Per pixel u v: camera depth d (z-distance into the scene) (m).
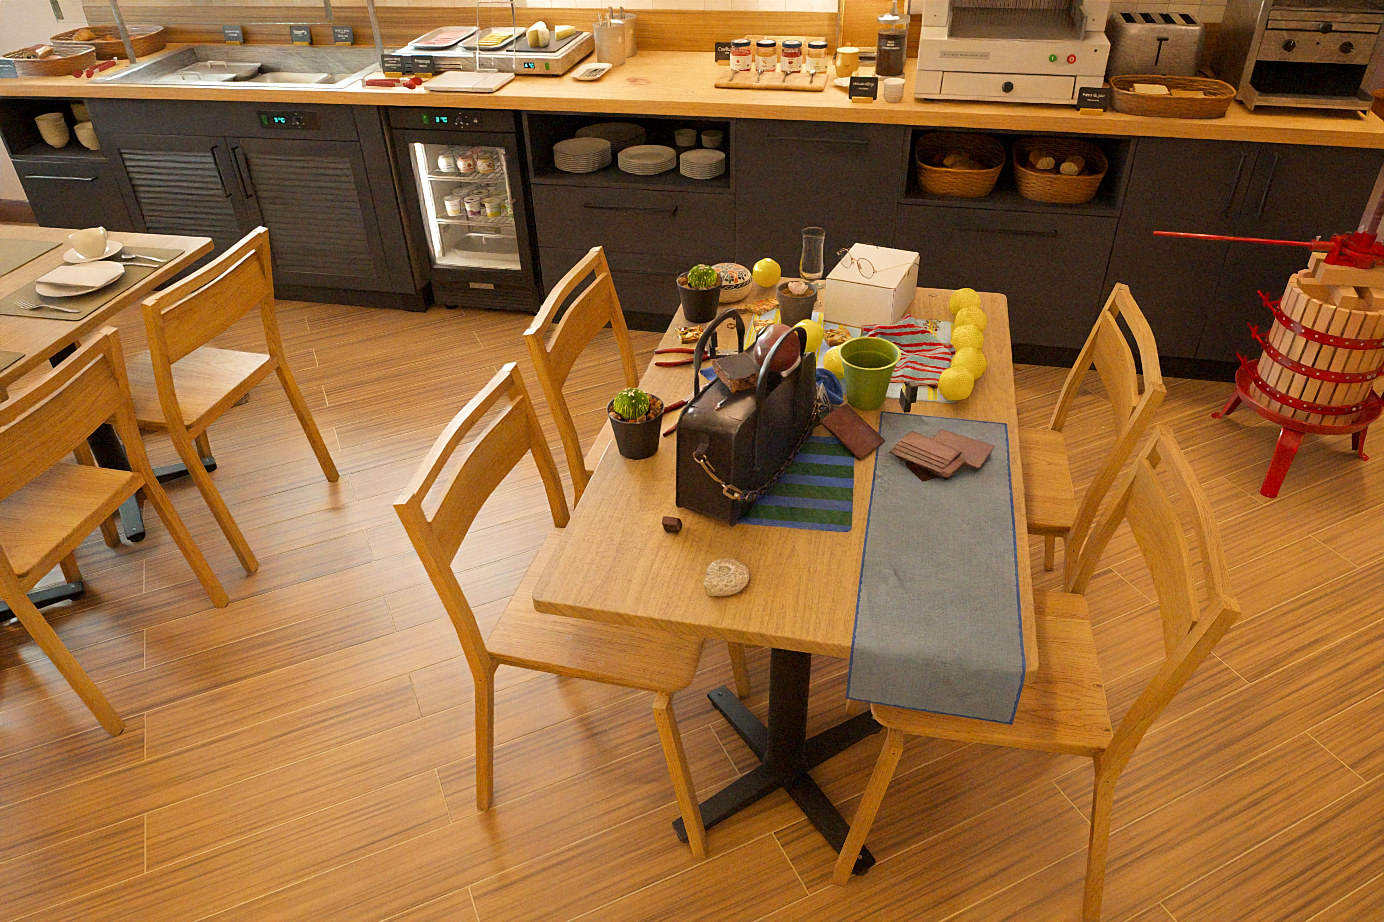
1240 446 3.002
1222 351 3.204
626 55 3.609
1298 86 2.913
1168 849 1.894
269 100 3.435
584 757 2.119
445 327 3.803
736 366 1.573
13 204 4.858
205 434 3.032
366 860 1.927
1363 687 2.208
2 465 1.845
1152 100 2.822
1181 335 3.204
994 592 1.440
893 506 1.614
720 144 3.631
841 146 3.097
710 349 2.010
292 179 3.635
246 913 1.839
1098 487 1.884
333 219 3.698
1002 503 1.612
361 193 3.600
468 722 2.206
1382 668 2.252
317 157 3.560
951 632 1.376
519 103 3.234
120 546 2.754
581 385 3.412
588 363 3.538
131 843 1.968
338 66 3.938
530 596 1.880
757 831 1.958
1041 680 1.671
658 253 3.469
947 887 1.846
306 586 2.596
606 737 2.162
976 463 1.682
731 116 3.099
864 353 1.869
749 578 1.482
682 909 1.827
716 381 1.589
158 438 3.211
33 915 1.841
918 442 1.720
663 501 1.644
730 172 3.232
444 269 3.728
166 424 2.437
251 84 3.460
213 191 3.752
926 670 1.345
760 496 1.606
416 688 2.293
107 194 3.867
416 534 1.559
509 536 2.745
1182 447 3.006
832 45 3.537
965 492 1.639
